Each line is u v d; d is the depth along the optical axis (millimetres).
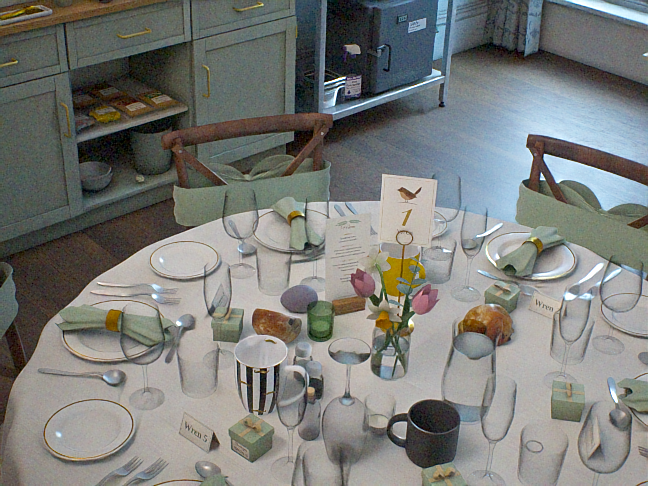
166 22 3649
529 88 5246
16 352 2262
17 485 1700
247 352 1793
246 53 3975
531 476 1673
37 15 3281
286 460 1686
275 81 4147
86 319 1947
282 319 1910
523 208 2611
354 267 2047
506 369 1924
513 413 1812
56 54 3392
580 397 1783
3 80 3289
